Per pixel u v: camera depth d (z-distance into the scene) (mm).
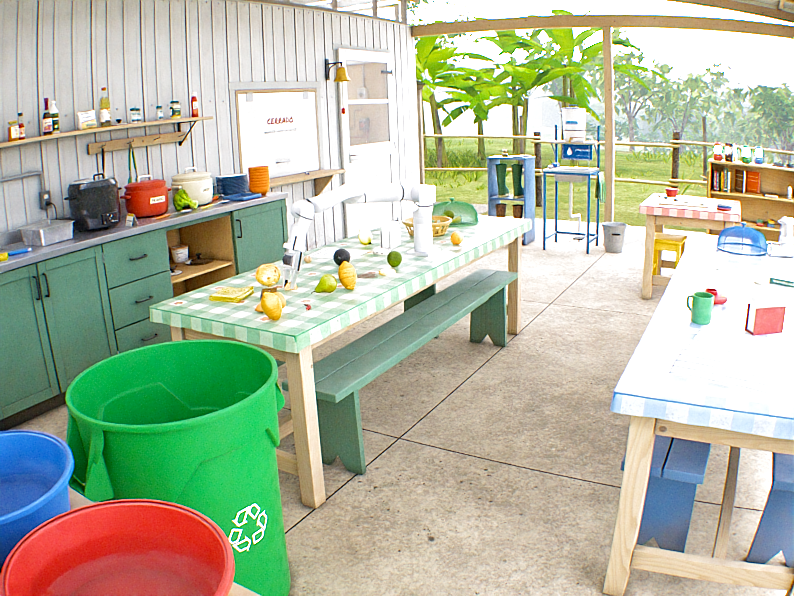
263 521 1733
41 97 3472
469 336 4237
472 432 2978
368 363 2695
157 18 4160
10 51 3193
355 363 2701
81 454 1586
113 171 4086
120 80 4003
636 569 1934
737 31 5324
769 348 1781
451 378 3595
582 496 2399
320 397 2448
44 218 3360
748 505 2166
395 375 3672
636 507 1715
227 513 1618
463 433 2973
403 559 2109
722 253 3034
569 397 3270
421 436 2967
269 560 1777
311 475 2381
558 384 3435
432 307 3406
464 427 3030
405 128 7374
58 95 3583
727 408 1447
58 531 883
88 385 1788
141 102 4197
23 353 3029
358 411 2597
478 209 9388
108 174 4053
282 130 5546
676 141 8055
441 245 3407
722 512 1883
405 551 2152
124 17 3906
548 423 3013
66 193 3778
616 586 1811
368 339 2976
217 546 873
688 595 1757
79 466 1583
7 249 3270
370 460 2775
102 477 1515
